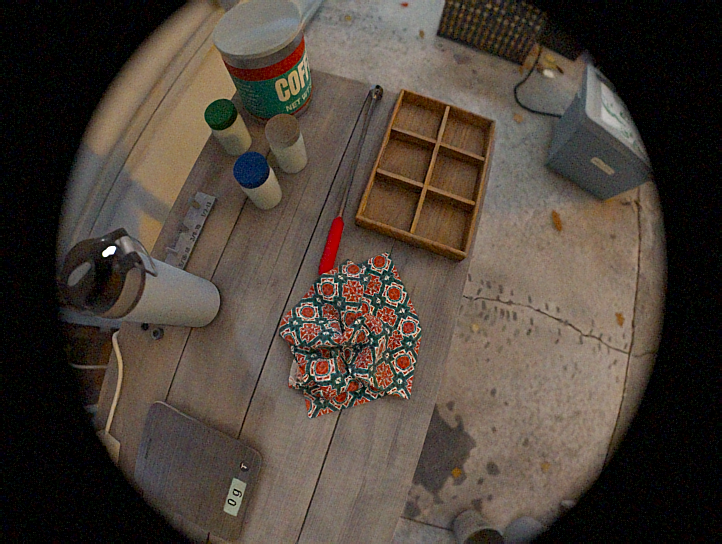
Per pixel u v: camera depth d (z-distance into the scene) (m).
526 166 1.453
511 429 1.158
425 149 0.537
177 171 1.136
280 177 0.525
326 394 0.402
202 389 0.438
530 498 1.085
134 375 0.439
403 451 0.423
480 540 1.000
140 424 0.420
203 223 0.494
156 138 0.965
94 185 0.762
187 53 0.906
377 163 0.497
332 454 0.421
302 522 0.395
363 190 0.521
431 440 1.147
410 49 1.629
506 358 1.228
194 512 0.376
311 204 0.513
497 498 1.089
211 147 0.539
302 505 0.401
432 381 0.448
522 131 1.506
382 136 0.549
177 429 0.406
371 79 1.564
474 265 1.322
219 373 0.445
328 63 1.589
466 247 0.464
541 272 1.320
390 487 0.410
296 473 0.413
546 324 1.264
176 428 0.406
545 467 1.115
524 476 1.109
